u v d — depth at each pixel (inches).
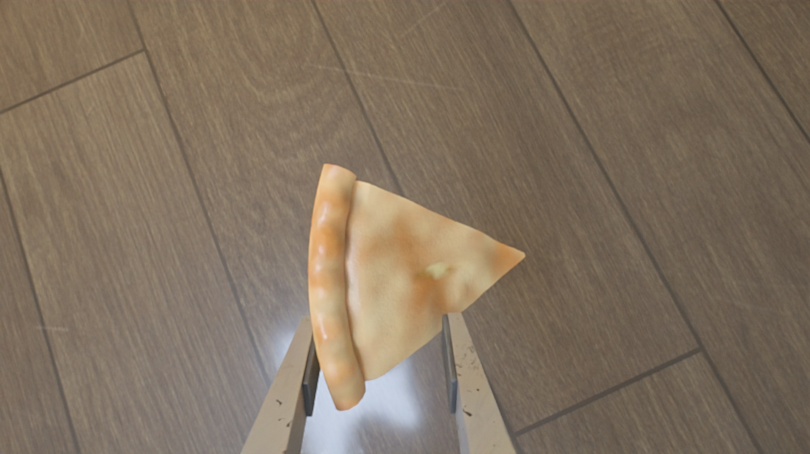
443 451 16.75
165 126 19.71
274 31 20.19
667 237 17.61
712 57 18.76
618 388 16.77
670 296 17.22
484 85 19.15
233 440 17.26
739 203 17.67
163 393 17.73
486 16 19.70
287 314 17.97
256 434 5.36
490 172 18.48
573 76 18.98
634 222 17.78
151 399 17.71
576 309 17.34
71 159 19.70
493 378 17.09
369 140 19.03
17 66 20.67
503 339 17.31
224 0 20.62
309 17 20.21
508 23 19.58
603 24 19.31
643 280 17.38
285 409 5.65
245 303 18.15
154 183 19.28
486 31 19.58
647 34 19.11
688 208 17.75
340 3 20.24
